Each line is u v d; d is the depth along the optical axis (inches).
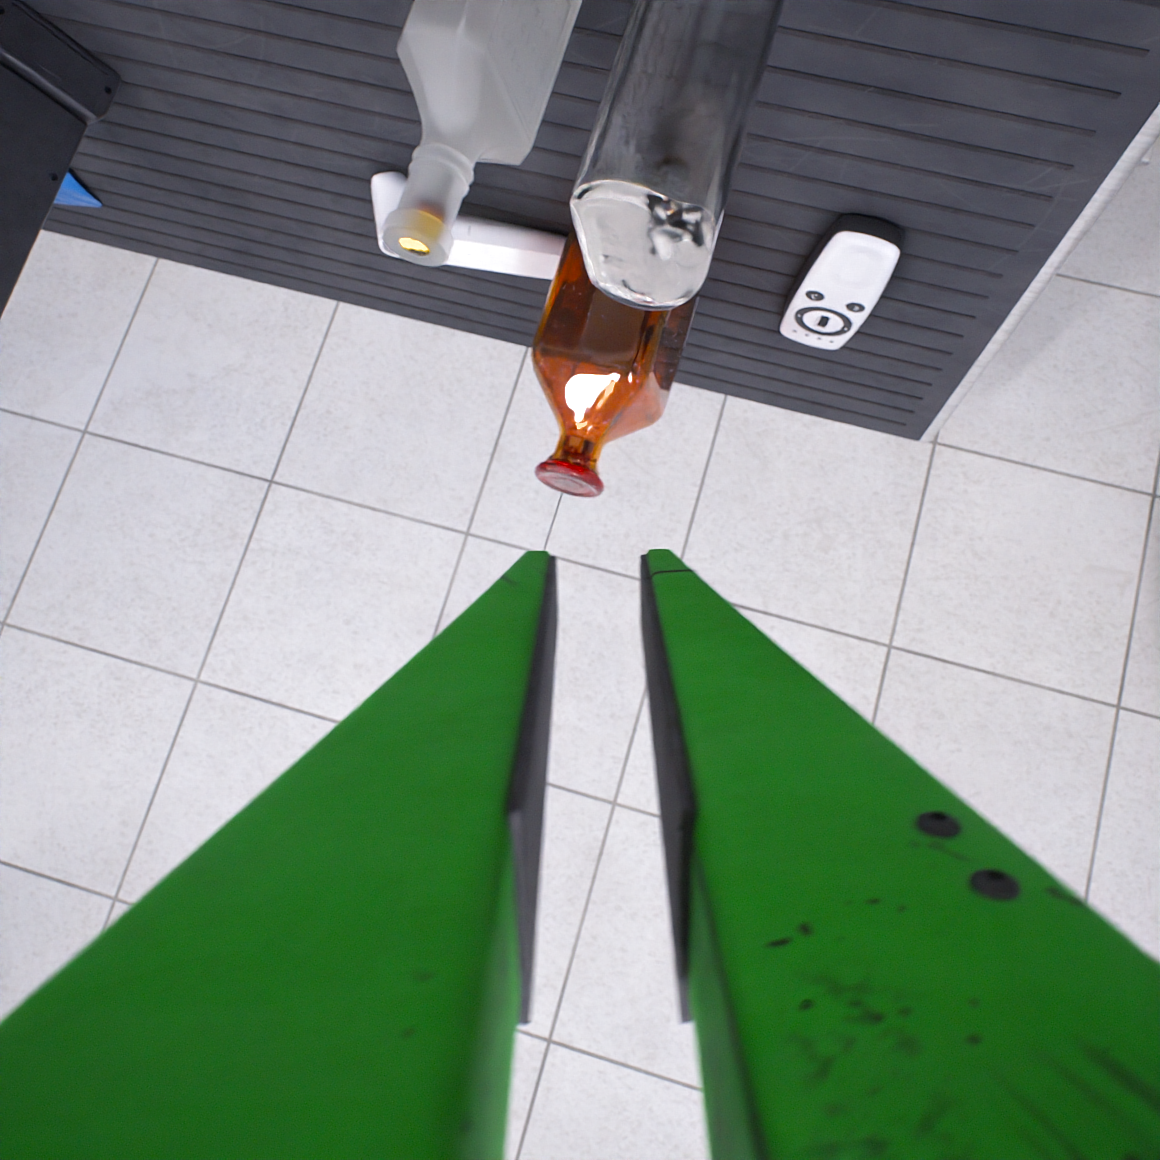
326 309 40.89
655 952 34.34
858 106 19.97
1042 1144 2.01
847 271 23.96
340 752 3.75
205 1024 2.37
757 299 27.98
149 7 23.27
